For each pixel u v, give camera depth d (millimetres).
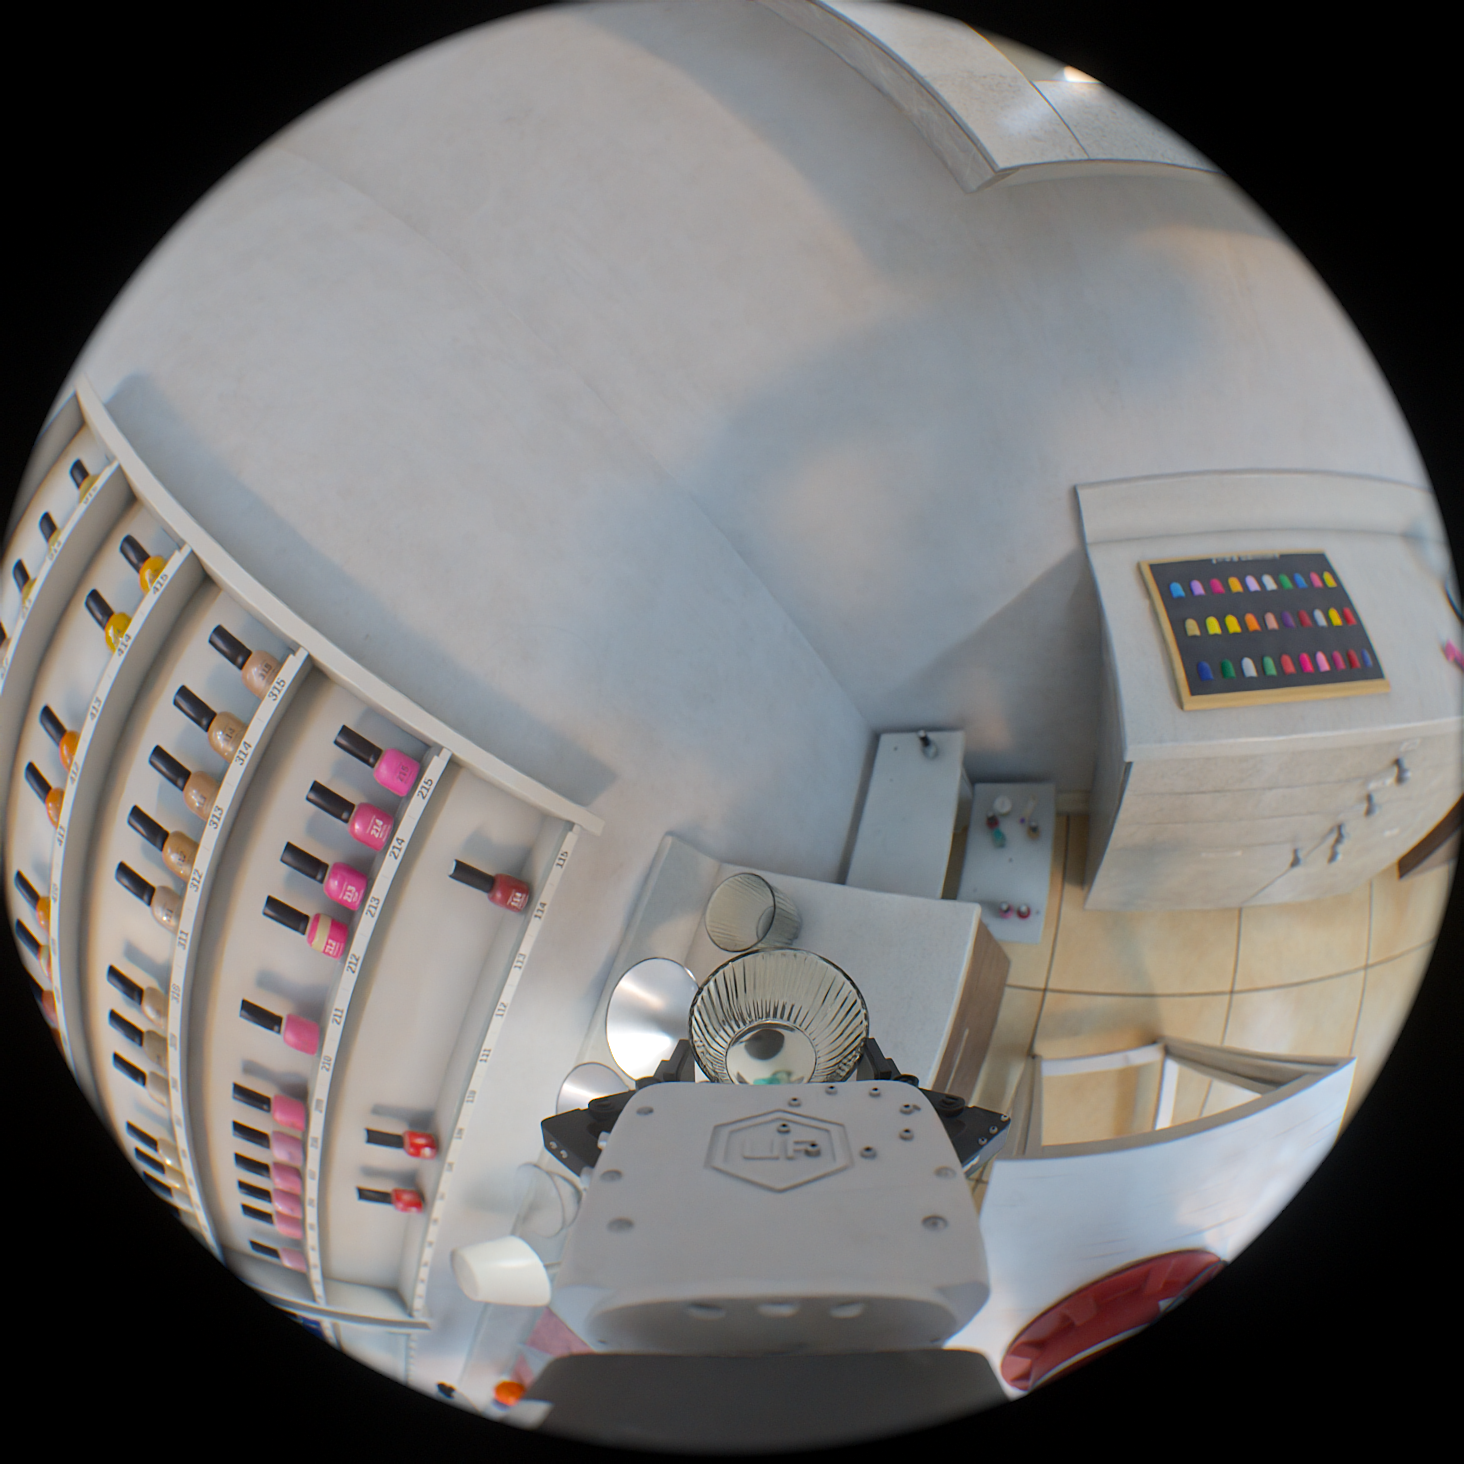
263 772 225
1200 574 282
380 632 316
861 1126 91
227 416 161
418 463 328
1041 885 765
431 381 322
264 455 206
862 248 246
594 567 488
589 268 317
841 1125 93
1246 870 366
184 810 164
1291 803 220
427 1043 290
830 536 592
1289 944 359
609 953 473
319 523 263
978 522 478
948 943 367
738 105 117
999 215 160
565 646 460
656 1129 94
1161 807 346
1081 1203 118
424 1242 156
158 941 116
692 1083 123
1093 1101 536
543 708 438
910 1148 76
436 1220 178
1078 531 417
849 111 105
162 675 151
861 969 404
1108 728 494
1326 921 281
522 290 346
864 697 909
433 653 354
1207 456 235
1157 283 125
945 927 378
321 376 228
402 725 300
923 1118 90
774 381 414
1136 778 327
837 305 311
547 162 179
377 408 284
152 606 118
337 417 254
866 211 208
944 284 251
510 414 398
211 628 187
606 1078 324
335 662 236
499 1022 299
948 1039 362
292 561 248
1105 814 515
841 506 541
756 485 557
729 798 640
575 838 378
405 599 332
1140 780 327
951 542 522
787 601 742
